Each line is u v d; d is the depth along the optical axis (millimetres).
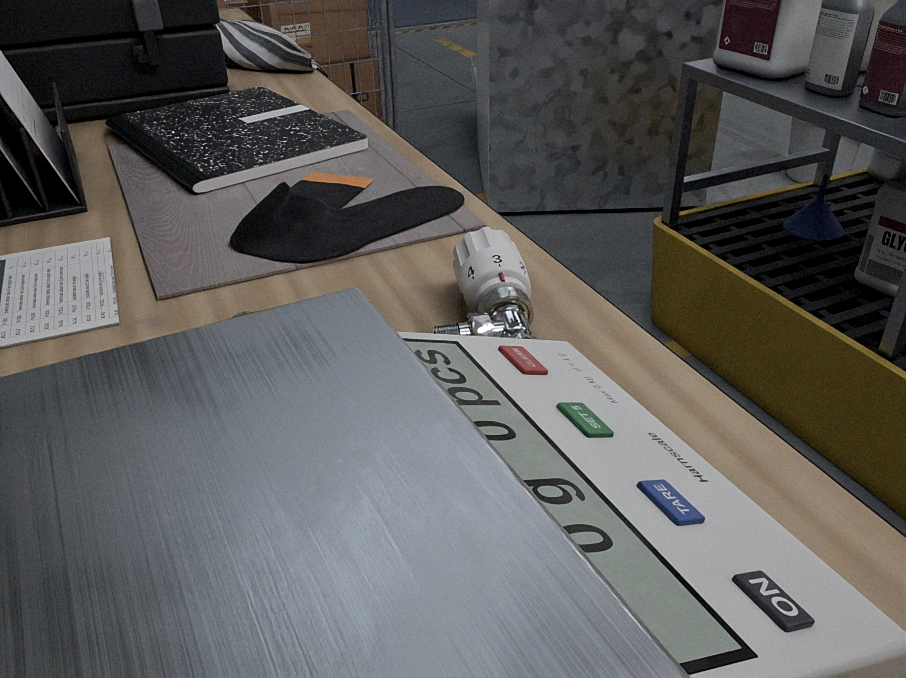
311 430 300
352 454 288
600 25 2497
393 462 284
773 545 323
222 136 848
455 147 3447
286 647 222
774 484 421
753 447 446
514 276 537
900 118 1520
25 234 693
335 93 1026
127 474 282
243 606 234
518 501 267
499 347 418
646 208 2885
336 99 1004
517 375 398
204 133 857
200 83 970
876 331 1645
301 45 2652
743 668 250
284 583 241
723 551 308
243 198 741
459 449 290
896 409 1544
